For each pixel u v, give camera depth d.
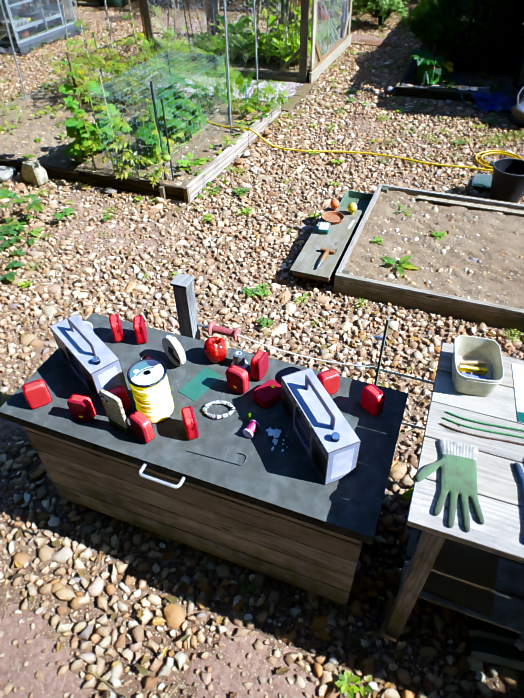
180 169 3.818
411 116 4.892
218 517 1.565
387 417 1.509
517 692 1.527
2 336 2.710
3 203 3.433
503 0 5.444
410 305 2.811
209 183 3.915
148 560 1.838
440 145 4.402
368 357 2.553
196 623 1.677
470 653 1.604
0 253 3.292
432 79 5.233
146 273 3.095
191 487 1.501
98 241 3.360
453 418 1.299
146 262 3.201
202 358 1.704
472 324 2.720
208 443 1.454
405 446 2.171
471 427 1.272
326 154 4.321
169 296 2.937
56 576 1.803
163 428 1.496
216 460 1.413
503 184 3.494
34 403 1.539
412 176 3.986
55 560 1.839
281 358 2.558
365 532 1.253
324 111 5.029
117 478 1.648
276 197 3.797
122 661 1.607
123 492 1.703
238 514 1.502
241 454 1.425
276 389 1.551
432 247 3.094
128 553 1.858
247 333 2.690
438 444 1.238
